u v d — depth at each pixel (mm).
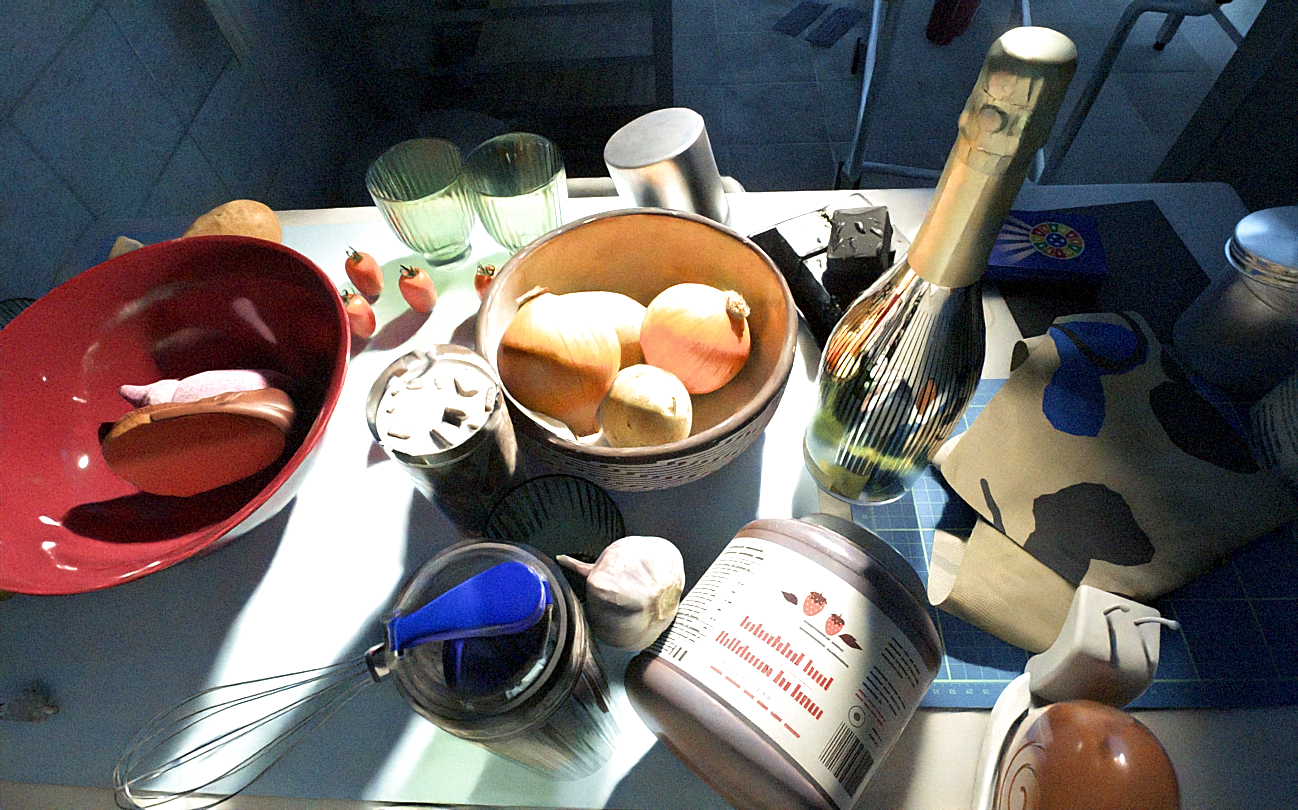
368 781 418
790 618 327
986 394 532
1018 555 451
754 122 2080
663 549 349
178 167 1049
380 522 510
